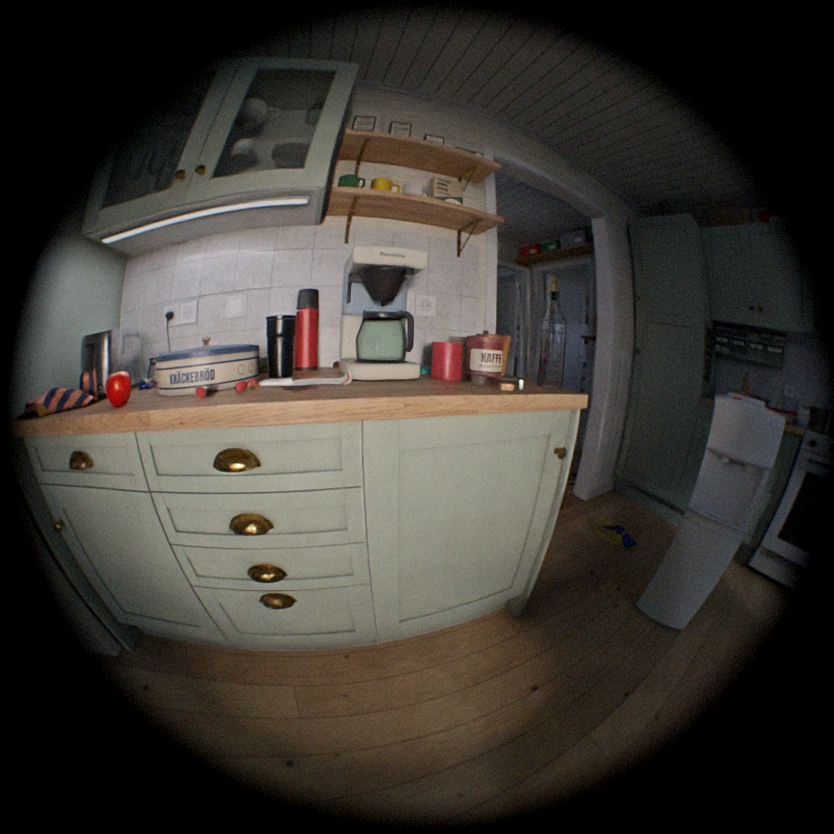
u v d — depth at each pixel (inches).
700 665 14.18
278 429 18.95
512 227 107.69
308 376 29.64
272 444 19.29
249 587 20.48
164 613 16.96
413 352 44.54
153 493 15.46
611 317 60.48
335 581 23.56
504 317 153.15
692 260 39.72
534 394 24.32
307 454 20.44
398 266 25.92
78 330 14.54
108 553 13.34
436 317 44.44
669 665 17.09
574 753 10.72
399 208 33.55
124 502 14.05
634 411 67.49
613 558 46.71
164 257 25.31
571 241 94.09
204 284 30.05
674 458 54.24
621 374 66.58
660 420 59.06
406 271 25.20
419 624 29.30
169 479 16.04
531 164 42.82
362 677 25.01
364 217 36.60
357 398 19.05
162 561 16.36
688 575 23.47
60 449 9.86
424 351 45.12
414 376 28.32
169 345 28.91
